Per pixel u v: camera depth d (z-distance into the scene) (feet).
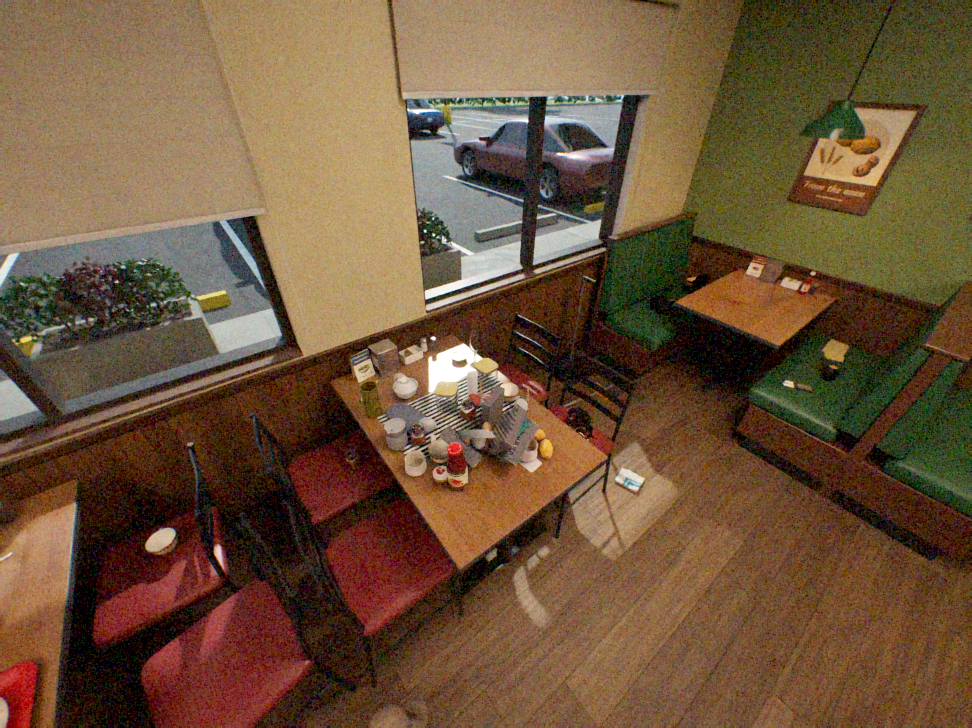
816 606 6.016
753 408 8.098
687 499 7.533
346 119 5.072
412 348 7.056
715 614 5.912
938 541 6.414
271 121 4.604
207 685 3.919
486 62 5.747
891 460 6.590
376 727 3.852
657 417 9.353
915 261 8.091
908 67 7.263
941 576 6.397
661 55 7.866
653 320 10.131
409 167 5.887
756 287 9.706
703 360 11.275
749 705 5.049
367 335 6.855
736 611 5.948
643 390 10.158
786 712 4.996
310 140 4.938
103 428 5.007
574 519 7.166
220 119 4.250
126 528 5.834
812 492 7.689
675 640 5.632
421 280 7.003
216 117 4.222
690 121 9.689
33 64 3.340
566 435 5.612
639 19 7.110
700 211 11.116
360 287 6.334
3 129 3.402
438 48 5.255
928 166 7.499
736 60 9.253
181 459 5.851
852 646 5.589
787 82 8.677
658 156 9.565
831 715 4.976
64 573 3.983
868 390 6.895
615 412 9.477
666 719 4.931
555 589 6.180
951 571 6.463
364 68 4.925
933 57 6.999
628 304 10.672
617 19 6.811
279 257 5.369
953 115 7.052
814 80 8.324
